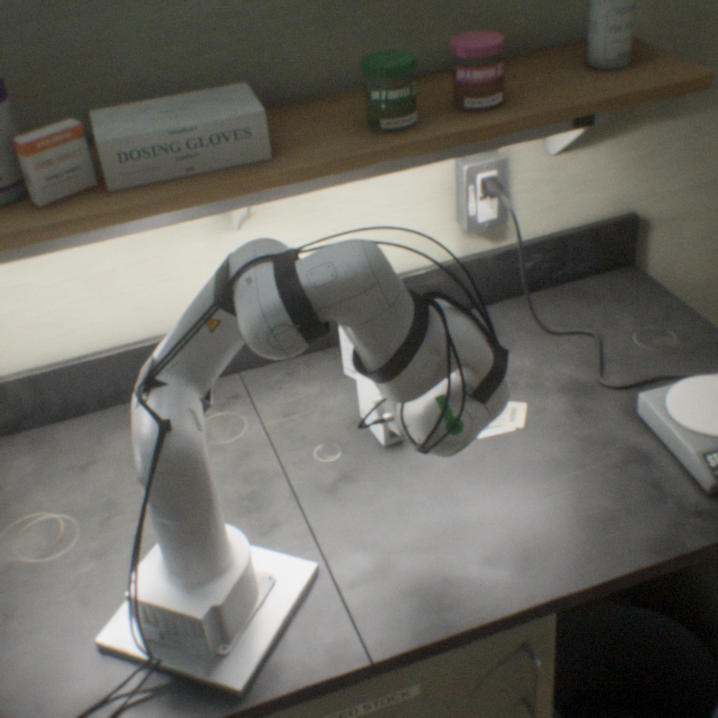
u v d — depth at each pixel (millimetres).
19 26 1254
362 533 1285
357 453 1420
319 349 1651
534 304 1708
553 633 1232
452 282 1672
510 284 1716
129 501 1380
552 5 1489
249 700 1087
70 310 1484
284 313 949
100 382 1542
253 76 1391
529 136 1331
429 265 1655
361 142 1273
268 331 951
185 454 1023
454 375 1095
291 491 1366
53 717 1093
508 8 1467
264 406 1536
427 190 1585
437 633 1139
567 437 1406
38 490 1419
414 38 1442
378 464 1396
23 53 1273
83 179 1216
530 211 1675
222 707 1083
